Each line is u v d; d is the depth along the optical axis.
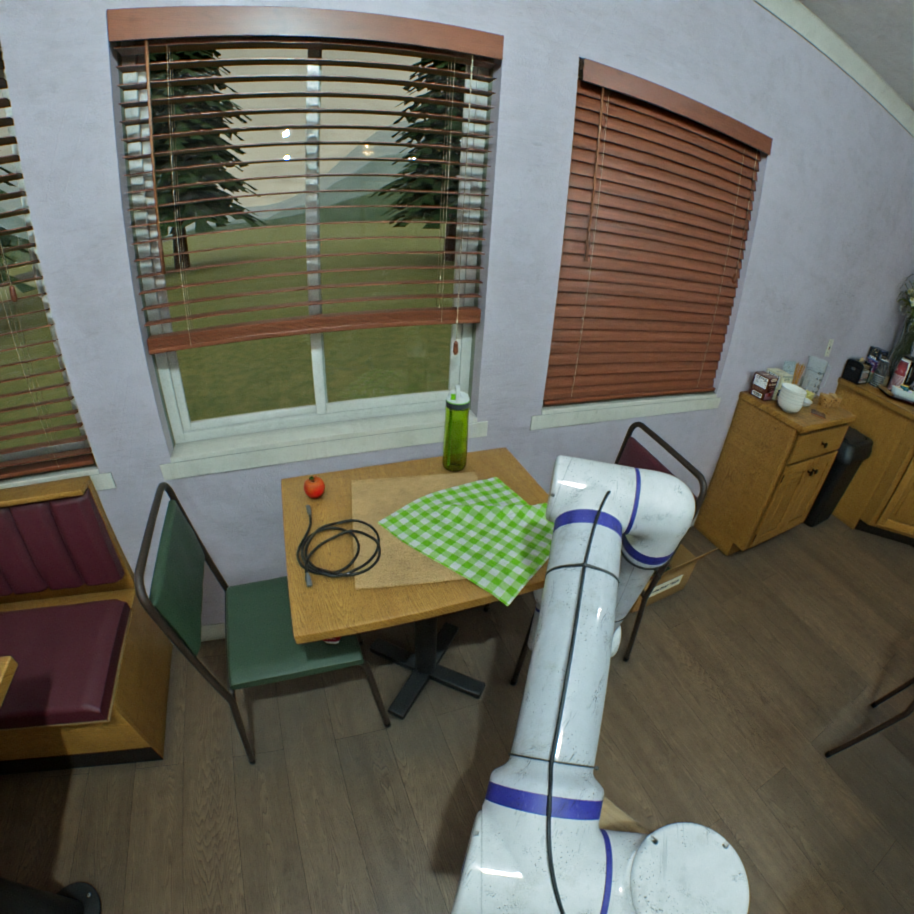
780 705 1.382
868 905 0.730
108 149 0.732
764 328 1.833
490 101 1.048
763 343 1.882
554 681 0.543
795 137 1.343
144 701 1.126
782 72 1.169
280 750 1.233
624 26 0.958
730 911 0.317
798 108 1.274
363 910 0.838
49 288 0.823
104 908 0.702
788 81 1.197
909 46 0.976
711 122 1.191
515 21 0.884
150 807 0.969
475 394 1.496
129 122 0.735
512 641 1.723
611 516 0.691
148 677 1.210
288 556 1.031
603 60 1.005
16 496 0.959
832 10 0.957
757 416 1.910
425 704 1.454
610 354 1.614
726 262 1.583
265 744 1.242
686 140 1.245
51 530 1.037
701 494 1.215
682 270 1.534
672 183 1.320
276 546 1.479
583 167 1.204
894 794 0.986
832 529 2.400
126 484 1.161
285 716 1.348
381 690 1.491
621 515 0.710
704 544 2.277
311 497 1.228
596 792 0.450
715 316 1.715
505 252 1.249
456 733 1.360
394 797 1.144
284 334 1.151
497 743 1.331
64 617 1.056
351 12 0.753
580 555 0.649
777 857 0.902
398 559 1.049
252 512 1.380
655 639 1.725
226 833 0.960
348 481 1.326
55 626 1.022
